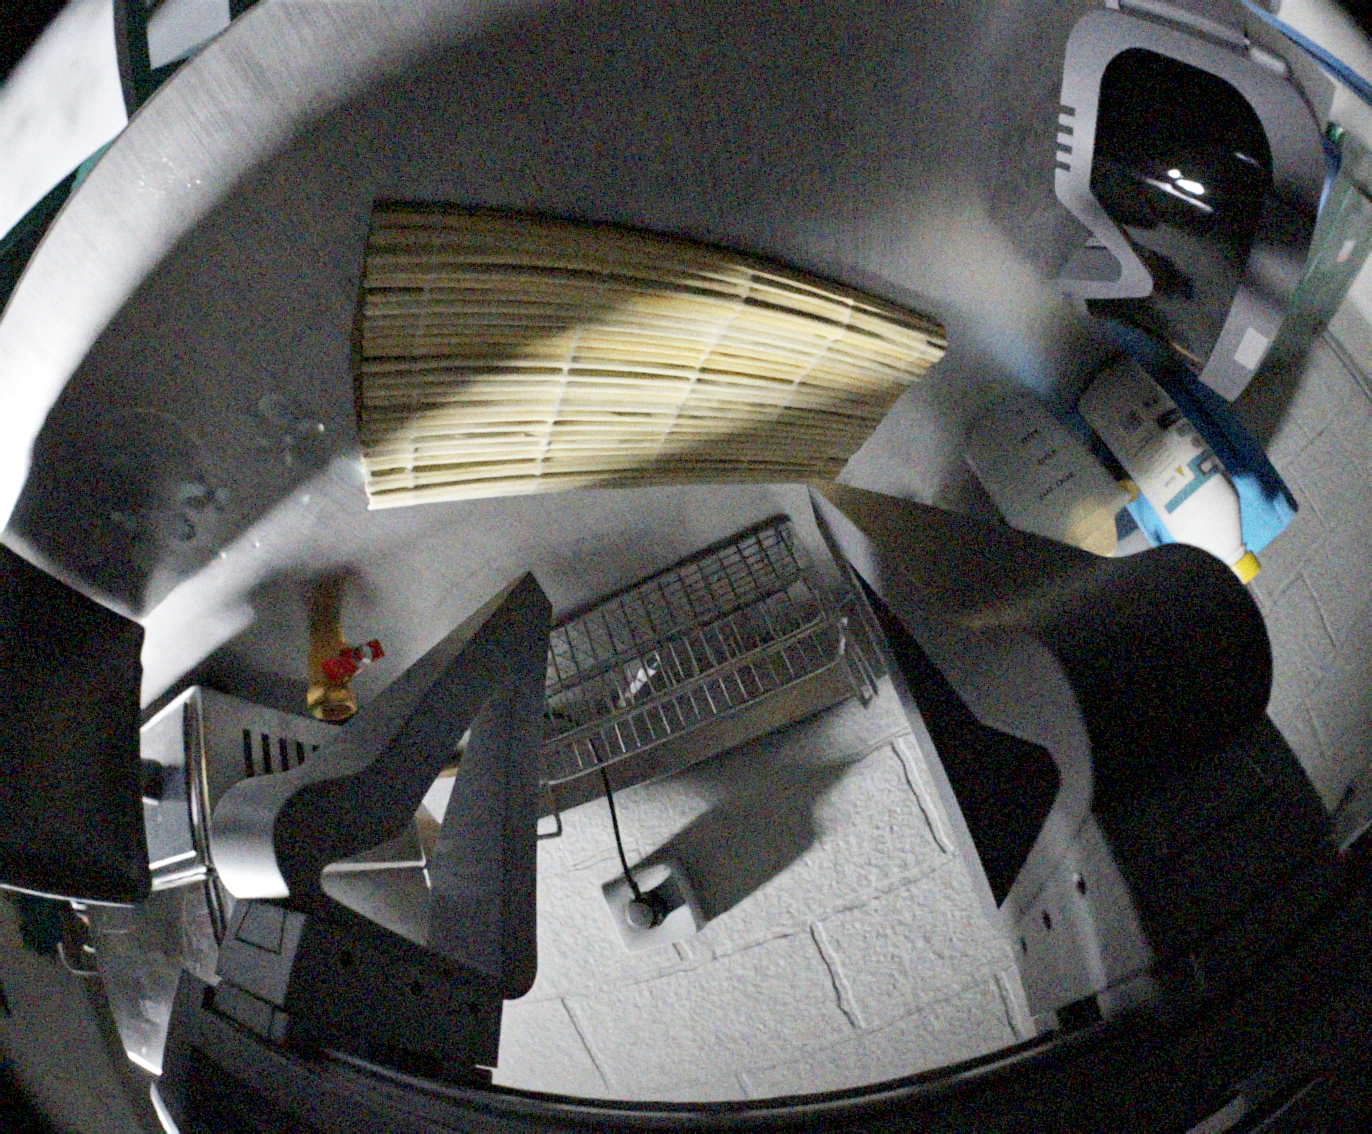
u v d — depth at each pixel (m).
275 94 0.056
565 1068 0.429
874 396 0.245
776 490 0.308
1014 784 0.058
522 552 0.264
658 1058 0.425
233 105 0.051
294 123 0.066
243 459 0.140
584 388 0.181
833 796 0.516
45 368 0.059
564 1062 0.433
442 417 0.163
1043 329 0.254
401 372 0.142
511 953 0.066
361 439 0.159
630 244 0.137
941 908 0.444
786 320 0.183
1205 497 0.260
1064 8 0.075
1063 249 0.197
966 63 0.104
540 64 0.084
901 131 0.129
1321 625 0.411
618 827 0.495
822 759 0.533
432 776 0.065
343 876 0.249
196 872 0.158
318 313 0.116
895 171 0.144
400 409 0.152
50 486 0.086
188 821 0.166
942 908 0.444
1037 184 0.157
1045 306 0.235
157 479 0.121
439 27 0.064
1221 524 0.255
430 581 0.252
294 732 0.269
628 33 0.083
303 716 0.287
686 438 0.226
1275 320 0.089
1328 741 0.350
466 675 0.078
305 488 0.167
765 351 0.196
